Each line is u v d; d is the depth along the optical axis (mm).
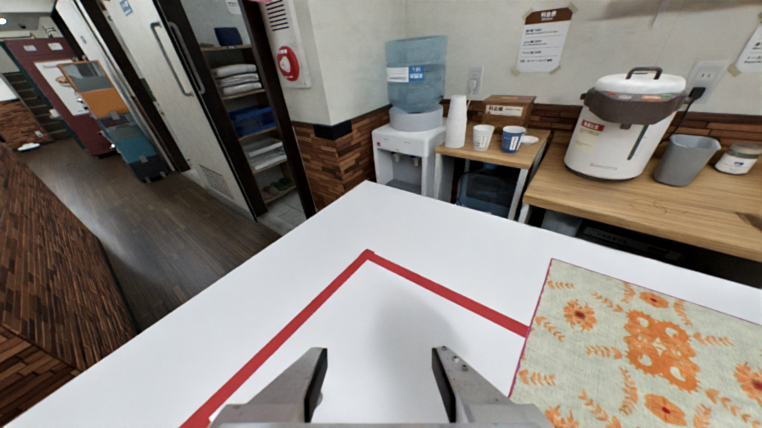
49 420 397
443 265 593
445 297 521
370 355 438
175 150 3344
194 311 548
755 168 759
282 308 534
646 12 763
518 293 513
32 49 3487
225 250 1985
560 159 929
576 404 355
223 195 2461
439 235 683
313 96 1020
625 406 347
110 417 393
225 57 2055
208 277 1756
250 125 2122
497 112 1022
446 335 455
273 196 2511
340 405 381
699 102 781
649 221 611
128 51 2878
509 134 857
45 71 3626
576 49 898
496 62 1068
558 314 467
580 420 340
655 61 800
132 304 1615
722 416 329
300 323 501
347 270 607
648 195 698
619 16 799
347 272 602
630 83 643
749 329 414
